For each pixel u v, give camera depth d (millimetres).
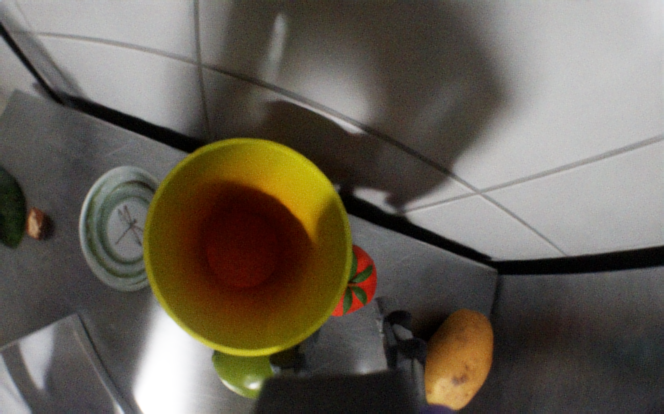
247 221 207
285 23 83
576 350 166
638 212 94
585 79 54
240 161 109
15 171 104
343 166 200
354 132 151
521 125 95
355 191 245
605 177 91
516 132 101
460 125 114
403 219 287
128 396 134
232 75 121
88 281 143
